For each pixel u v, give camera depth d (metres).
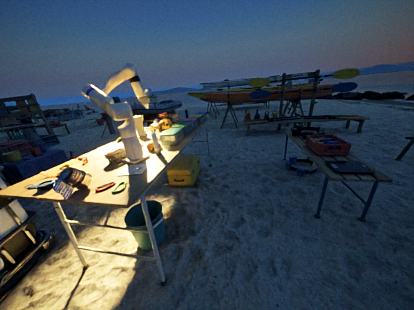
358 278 0.893
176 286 0.937
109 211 0.920
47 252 1.233
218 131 4.254
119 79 1.017
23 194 0.697
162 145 1.181
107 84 1.027
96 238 1.316
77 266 1.106
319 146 1.364
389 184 1.617
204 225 1.341
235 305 0.831
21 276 1.076
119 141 1.364
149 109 6.387
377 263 0.955
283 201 1.525
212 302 0.851
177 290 0.918
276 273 0.953
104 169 0.869
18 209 1.096
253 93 3.615
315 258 1.013
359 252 1.023
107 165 0.918
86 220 1.526
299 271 0.952
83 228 1.433
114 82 1.021
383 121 3.733
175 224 1.380
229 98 4.248
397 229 1.148
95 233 1.366
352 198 1.479
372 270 0.923
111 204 0.579
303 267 0.971
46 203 1.851
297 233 1.191
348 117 3.134
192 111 9.016
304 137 1.826
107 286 0.970
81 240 1.311
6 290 1.001
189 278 0.971
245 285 0.910
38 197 0.663
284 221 1.305
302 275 0.931
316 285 0.880
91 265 1.103
